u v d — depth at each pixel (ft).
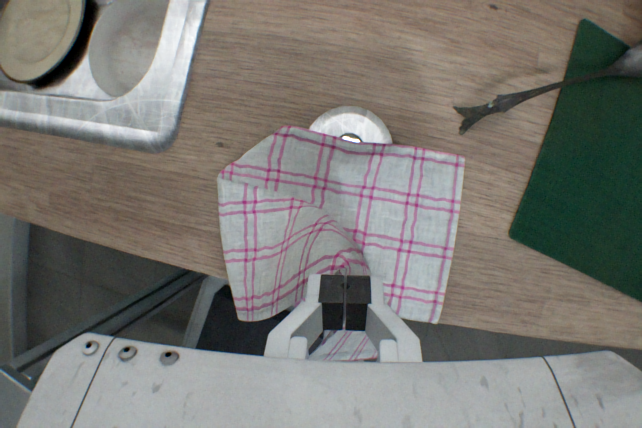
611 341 0.862
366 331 0.456
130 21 1.385
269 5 0.891
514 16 0.838
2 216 3.766
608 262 0.843
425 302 0.892
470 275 0.890
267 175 0.898
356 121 0.867
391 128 0.886
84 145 0.957
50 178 0.973
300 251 0.680
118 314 1.818
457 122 0.871
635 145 0.817
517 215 0.861
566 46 0.830
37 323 4.326
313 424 0.280
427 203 0.884
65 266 4.220
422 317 0.896
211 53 0.911
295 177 0.891
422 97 0.875
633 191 0.825
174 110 0.915
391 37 0.871
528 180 0.863
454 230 0.882
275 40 0.896
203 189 0.933
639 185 0.822
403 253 0.896
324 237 0.640
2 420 1.038
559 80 0.838
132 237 0.959
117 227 0.961
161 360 0.332
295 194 0.907
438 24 0.859
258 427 0.279
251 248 0.858
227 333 3.216
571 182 0.842
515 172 0.865
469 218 0.882
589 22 0.808
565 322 0.873
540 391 0.280
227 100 0.915
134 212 0.954
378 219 0.897
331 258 0.547
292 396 0.303
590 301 0.863
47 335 4.322
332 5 0.878
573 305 0.869
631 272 0.837
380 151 0.822
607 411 0.249
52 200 0.977
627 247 0.835
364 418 0.282
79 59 1.524
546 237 0.857
